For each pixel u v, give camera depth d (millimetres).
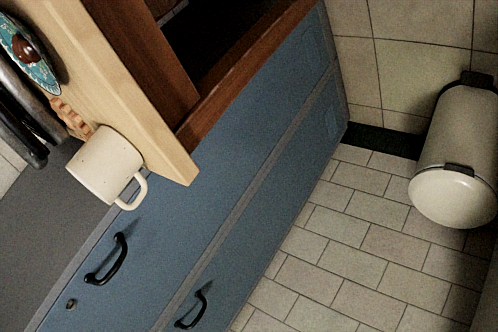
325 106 1042
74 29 266
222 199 744
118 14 323
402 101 1043
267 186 881
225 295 853
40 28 288
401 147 1115
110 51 303
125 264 566
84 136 534
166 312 683
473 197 655
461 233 845
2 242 593
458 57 783
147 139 373
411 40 840
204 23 867
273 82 788
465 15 676
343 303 866
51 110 603
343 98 1168
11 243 576
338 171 1156
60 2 246
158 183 587
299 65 862
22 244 557
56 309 464
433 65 858
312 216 1083
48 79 375
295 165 976
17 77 482
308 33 857
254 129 774
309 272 964
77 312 499
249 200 830
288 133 900
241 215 820
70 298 483
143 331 638
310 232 1049
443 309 741
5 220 643
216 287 811
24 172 746
